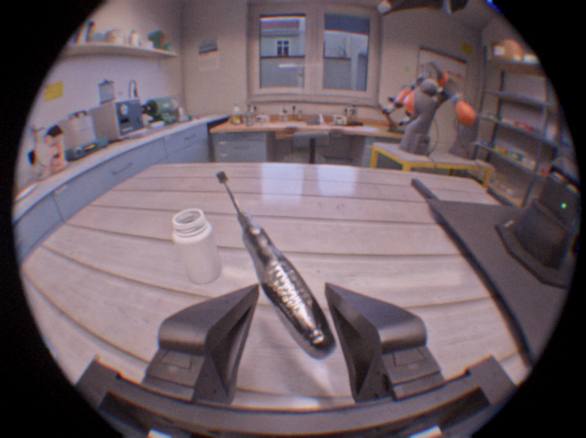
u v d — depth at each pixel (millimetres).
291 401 129
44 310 134
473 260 267
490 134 1763
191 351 57
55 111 625
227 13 1636
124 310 185
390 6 149
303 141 1474
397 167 1839
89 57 741
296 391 137
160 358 52
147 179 556
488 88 1633
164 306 201
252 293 118
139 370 131
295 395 134
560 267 167
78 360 108
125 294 205
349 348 90
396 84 1962
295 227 352
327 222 366
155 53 1306
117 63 1033
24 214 295
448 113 2043
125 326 168
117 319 172
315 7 1683
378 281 247
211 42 1808
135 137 951
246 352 167
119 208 396
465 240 272
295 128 1695
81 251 258
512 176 1489
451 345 158
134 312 186
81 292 188
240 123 2033
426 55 1736
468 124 1323
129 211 385
